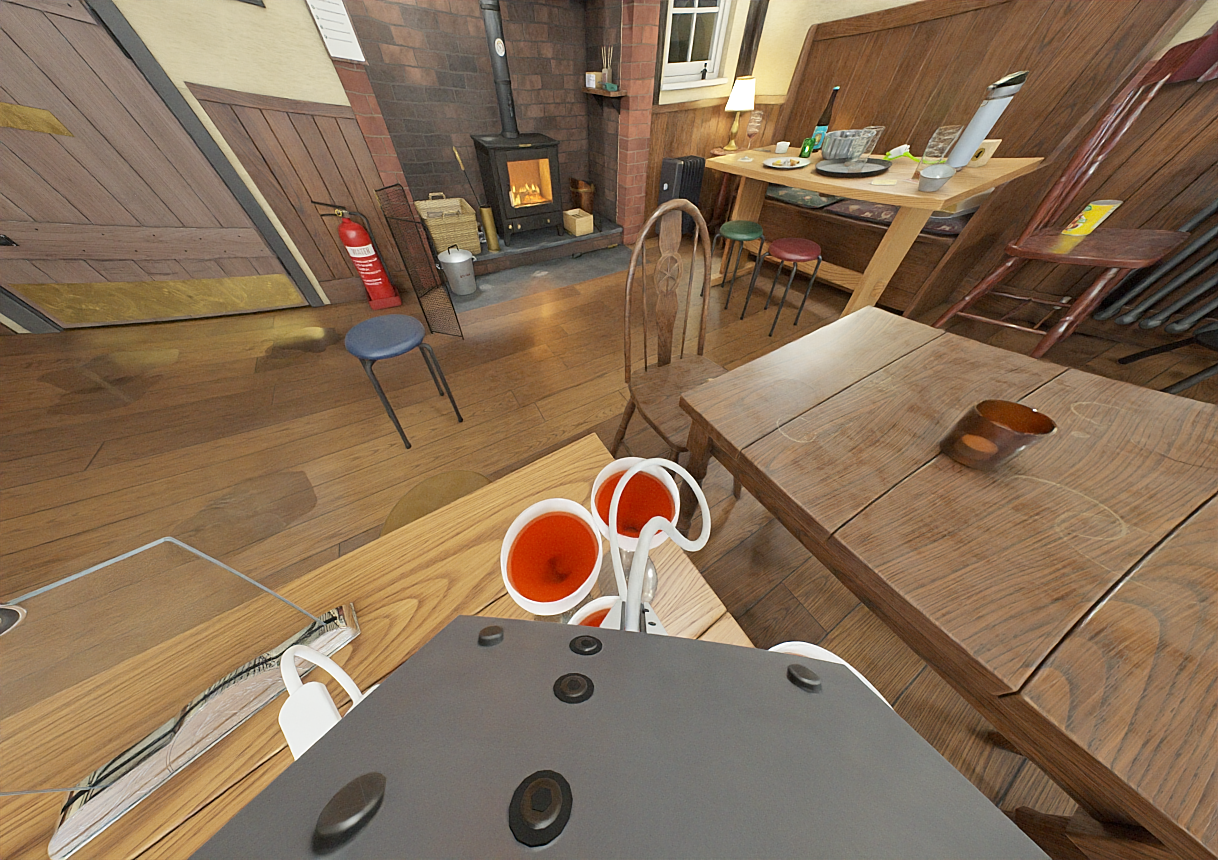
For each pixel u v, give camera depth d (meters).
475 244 2.879
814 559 1.269
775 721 0.064
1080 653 0.428
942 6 2.304
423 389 1.922
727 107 3.190
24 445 1.638
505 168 2.728
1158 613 0.463
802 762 0.056
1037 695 0.400
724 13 3.054
